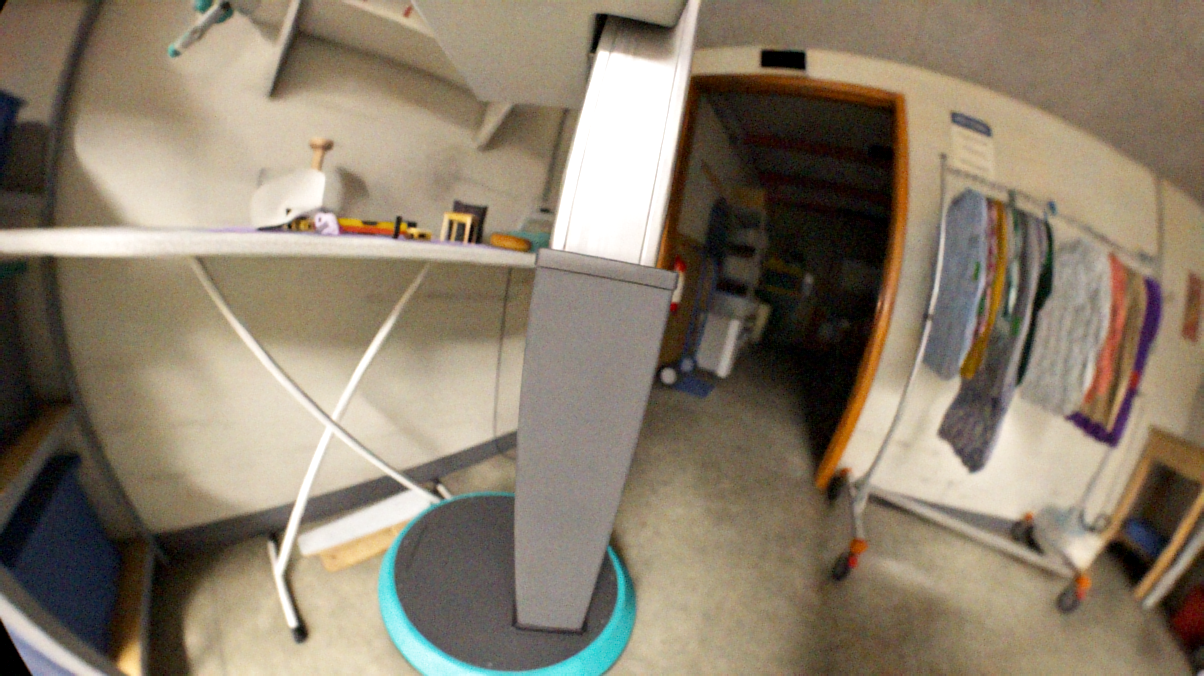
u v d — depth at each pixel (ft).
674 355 9.455
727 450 5.400
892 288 3.576
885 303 3.668
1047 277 1.139
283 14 0.582
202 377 0.886
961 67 1.944
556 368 0.886
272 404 1.473
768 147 11.334
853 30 2.734
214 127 0.624
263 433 1.376
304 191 1.103
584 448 0.949
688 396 7.839
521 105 2.752
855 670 1.016
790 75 4.025
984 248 1.639
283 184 0.978
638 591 2.292
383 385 2.497
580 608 1.170
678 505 3.757
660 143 0.840
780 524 3.380
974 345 1.904
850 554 2.235
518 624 1.171
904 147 3.149
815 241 18.429
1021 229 1.402
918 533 2.645
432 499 2.297
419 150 2.231
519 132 3.097
